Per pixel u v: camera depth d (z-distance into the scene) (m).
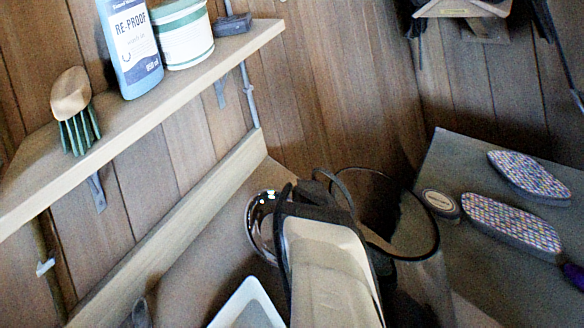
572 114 0.942
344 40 0.990
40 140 0.365
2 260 0.382
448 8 0.863
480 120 1.181
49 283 0.395
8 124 0.390
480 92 1.156
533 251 0.552
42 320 0.403
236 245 0.495
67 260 0.427
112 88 0.469
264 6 0.751
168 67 0.441
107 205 0.469
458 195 0.708
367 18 1.114
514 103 1.069
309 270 0.139
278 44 0.772
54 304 0.399
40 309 0.402
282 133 0.749
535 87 1.006
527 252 0.560
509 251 0.574
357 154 0.976
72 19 0.463
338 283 0.127
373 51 1.121
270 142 0.718
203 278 0.463
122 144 0.292
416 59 1.353
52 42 0.441
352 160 0.952
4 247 0.384
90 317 0.420
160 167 0.532
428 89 1.338
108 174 0.474
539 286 0.514
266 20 0.501
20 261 0.393
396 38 1.275
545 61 0.967
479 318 0.310
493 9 0.765
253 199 0.540
